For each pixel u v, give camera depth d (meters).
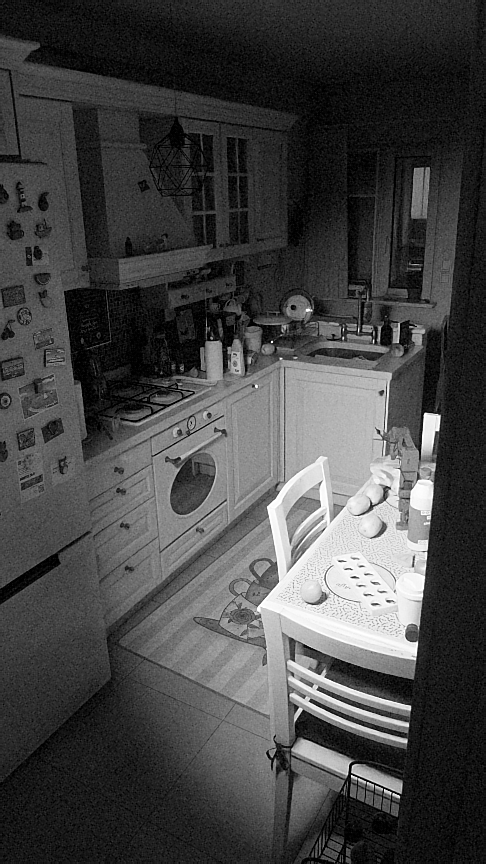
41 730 2.124
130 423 2.661
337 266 4.980
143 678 2.500
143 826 1.900
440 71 4.317
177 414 2.787
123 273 2.553
